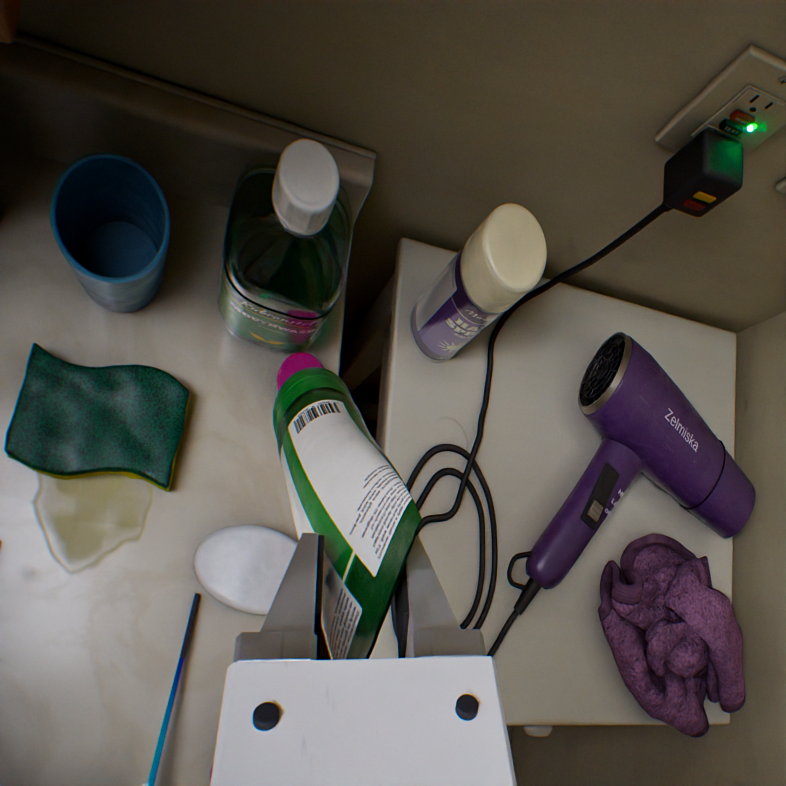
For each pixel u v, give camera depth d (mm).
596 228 737
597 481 780
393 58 524
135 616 604
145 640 605
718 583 896
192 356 640
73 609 585
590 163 630
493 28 490
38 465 561
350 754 185
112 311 616
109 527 601
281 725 187
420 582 255
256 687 193
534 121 581
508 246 576
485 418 779
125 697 595
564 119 576
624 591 784
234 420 651
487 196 693
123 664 597
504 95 554
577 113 568
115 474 606
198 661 621
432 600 249
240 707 188
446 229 760
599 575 823
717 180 556
